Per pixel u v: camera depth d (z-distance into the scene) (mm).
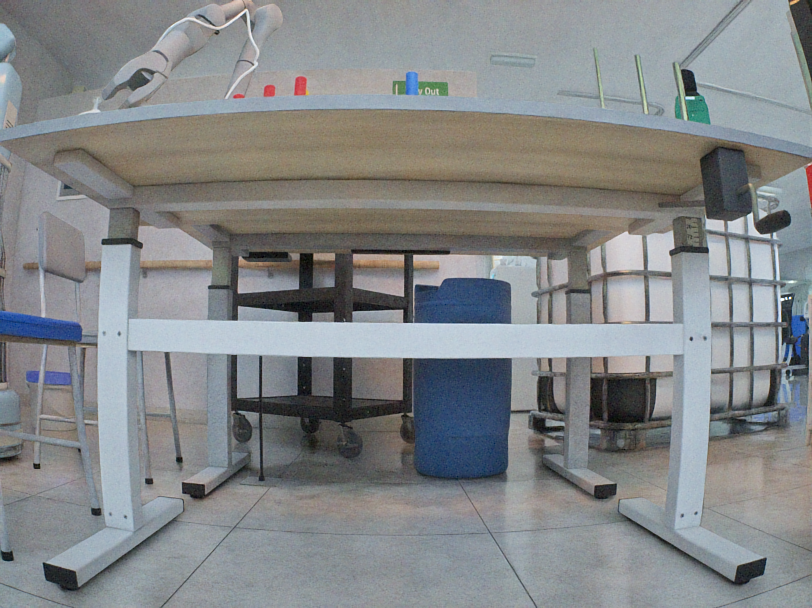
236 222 1446
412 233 1886
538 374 3119
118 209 1092
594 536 1219
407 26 3690
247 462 2091
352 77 3516
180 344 1072
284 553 1140
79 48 3555
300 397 3068
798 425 2511
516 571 1036
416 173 1059
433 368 2026
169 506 1264
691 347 1081
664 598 807
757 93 4023
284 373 3348
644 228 1322
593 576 966
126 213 1091
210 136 853
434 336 1082
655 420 2435
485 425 1980
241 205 1116
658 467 1953
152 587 861
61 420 1645
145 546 1073
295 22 3605
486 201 1096
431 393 2023
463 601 899
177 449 2078
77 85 4063
